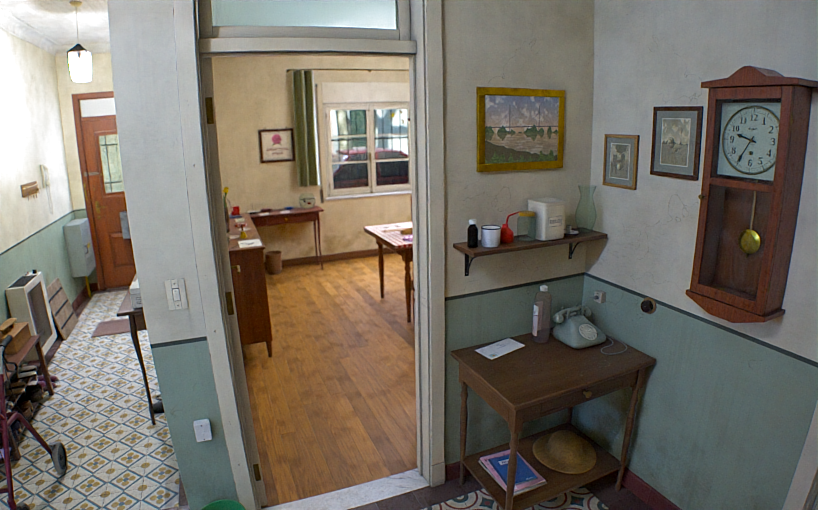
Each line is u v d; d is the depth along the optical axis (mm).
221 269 1823
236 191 5895
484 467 2235
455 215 2075
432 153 1951
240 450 1909
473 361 2093
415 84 1960
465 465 2279
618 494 2206
